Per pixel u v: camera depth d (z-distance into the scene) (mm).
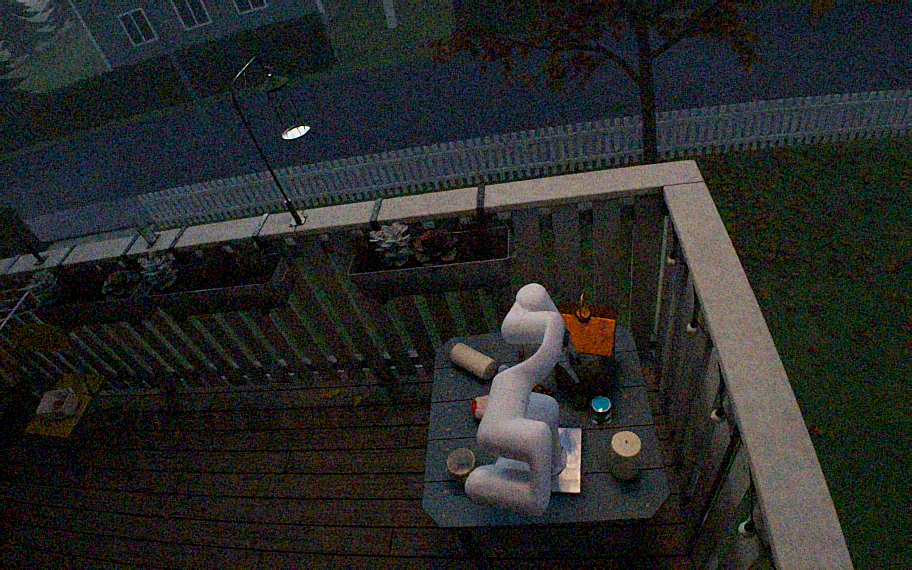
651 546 1918
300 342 2518
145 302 2118
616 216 1816
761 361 1166
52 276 2298
